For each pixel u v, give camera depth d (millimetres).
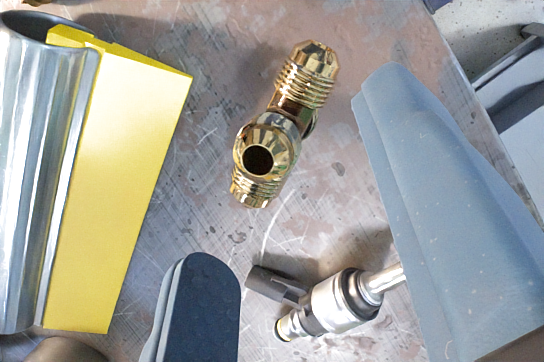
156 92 144
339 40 131
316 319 152
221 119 150
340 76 135
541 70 776
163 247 177
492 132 130
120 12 143
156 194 168
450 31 923
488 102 821
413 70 129
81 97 138
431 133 52
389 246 153
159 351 84
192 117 152
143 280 187
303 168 150
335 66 106
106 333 206
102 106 142
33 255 164
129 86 140
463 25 912
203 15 137
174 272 101
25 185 144
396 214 51
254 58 139
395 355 172
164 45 144
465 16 904
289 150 98
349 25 128
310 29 131
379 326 168
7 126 131
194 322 92
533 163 748
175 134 156
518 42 897
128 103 144
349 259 159
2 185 142
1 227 150
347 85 135
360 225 153
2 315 174
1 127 132
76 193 158
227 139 152
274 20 133
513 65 785
